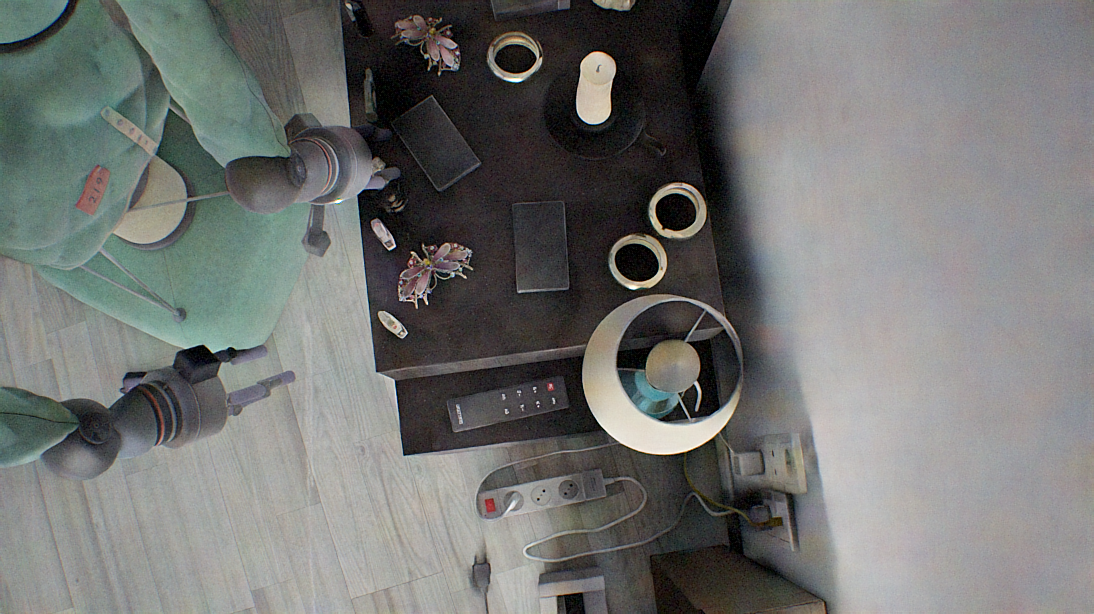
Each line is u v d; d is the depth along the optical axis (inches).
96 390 74.29
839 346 40.14
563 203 49.09
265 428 73.71
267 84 76.75
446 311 48.93
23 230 44.65
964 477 28.60
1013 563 25.69
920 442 32.05
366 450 73.39
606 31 50.41
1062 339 21.79
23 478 73.63
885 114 31.16
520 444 68.80
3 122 43.06
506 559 72.30
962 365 27.85
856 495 40.17
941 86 26.48
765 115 46.88
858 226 35.64
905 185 30.41
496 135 49.88
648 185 49.44
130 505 73.24
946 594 30.98
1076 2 18.98
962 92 25.21
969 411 27.72
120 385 74.29
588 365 44.57
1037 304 22.81
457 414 53.10
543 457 73.08
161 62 30.65
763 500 57.90
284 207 35.54
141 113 49.33
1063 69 19.98
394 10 50.77
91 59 44.54
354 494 73.04
